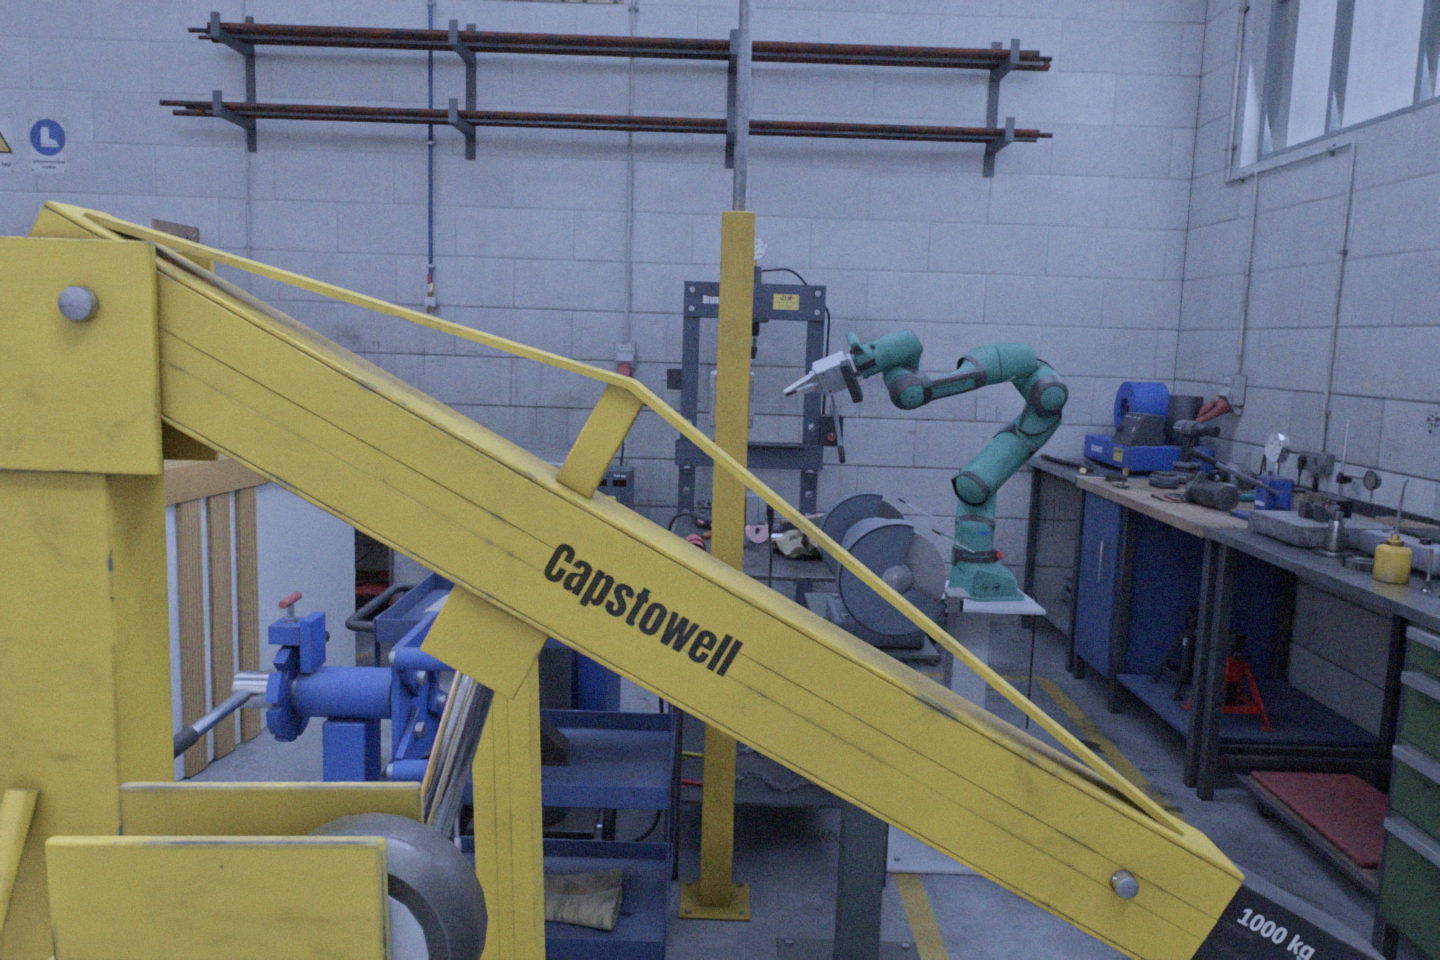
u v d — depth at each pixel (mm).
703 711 785
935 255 5334
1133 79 5223
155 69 5233
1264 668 4270
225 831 436
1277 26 4664
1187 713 3791
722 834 2668
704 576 772
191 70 5233
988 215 5310
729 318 2506
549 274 5352
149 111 5258
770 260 5340
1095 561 4429
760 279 5038
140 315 739
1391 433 3648
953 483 3025
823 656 779
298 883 388
